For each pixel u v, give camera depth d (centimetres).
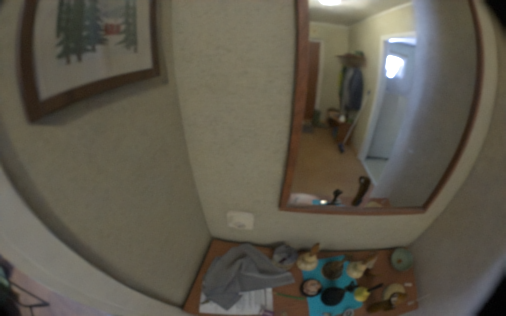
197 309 41.0
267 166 44.8
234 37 29.6
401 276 40.1
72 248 14.3
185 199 48.2
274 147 41.4
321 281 48.6
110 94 20.9
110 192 22.9
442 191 35.3
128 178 26.9
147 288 28.7
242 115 38.8
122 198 25.5
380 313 29.0
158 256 34.8
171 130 38.6
